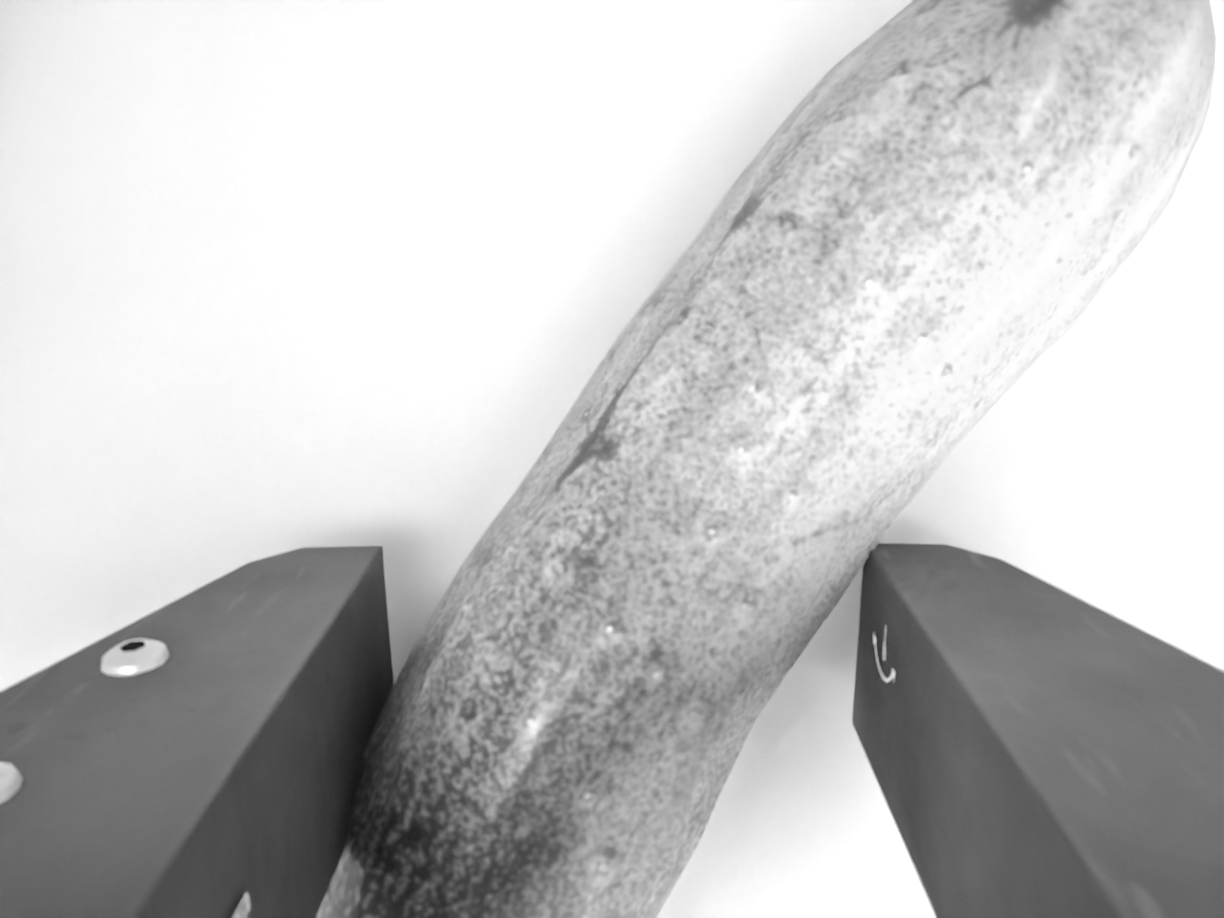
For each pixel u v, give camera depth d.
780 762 0.133
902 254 0.102
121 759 0.073
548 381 0.144
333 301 0.146
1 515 0.137
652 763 0.097
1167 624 0.139
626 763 0.096
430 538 0.138
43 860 0.062
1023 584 0.105
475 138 0.152
